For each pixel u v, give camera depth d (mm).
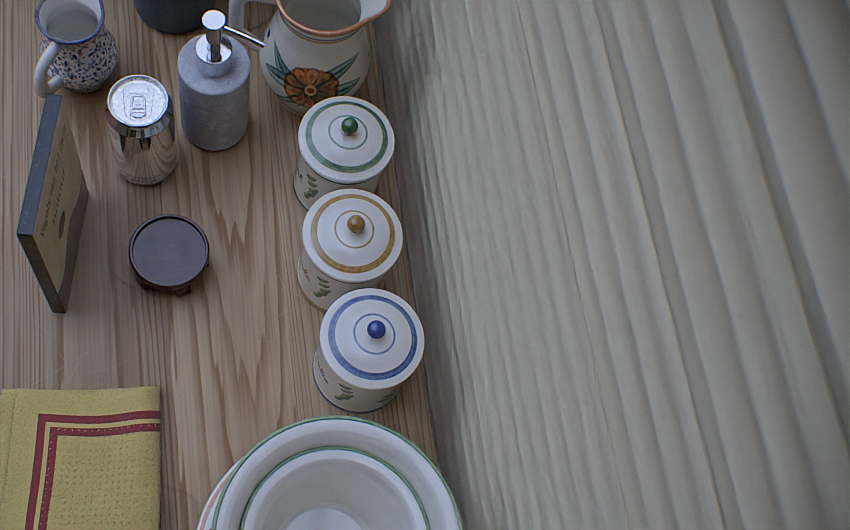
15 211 1009
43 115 840
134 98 938
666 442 548
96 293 984
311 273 944
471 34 859
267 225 1030
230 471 895
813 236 408
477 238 894
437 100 988
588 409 658
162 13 1065
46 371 950
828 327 397
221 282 1001
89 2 1005
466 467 962
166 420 943
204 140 1029
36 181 816
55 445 916
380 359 867
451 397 1015
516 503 812
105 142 1049
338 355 871
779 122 427
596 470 646
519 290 795
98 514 891
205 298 993
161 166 1000
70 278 973
